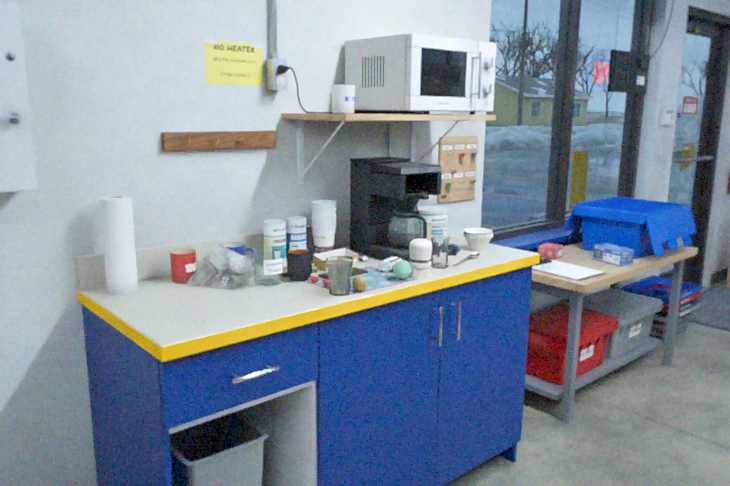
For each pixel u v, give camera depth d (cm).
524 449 270.6
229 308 170.0
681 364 364.2
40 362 183.1
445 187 286.2
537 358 309.5
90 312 181.7
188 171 204.0
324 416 182.4
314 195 239.5
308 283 195.3
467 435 231.6
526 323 246.0
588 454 267.1
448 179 286.7
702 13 448.3
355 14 238.6
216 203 212.6
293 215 234.5
